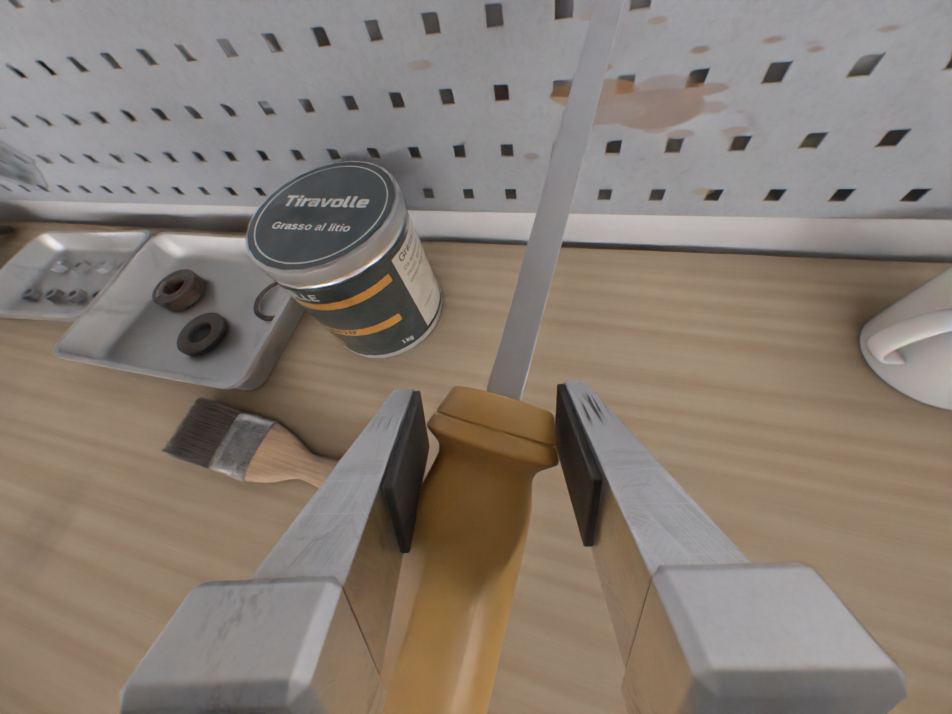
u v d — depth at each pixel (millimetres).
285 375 331
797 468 226
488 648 71
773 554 207
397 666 69
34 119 335
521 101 223
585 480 67
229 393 332
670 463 240
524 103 223
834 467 223
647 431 252
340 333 287
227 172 338
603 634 202
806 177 225
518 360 90
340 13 203
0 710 235
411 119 249
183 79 263
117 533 282
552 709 190
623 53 190
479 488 76
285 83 247
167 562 264
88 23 242
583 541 71
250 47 231
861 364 251
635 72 196
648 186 254
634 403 264
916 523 204
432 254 379
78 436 336
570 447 78
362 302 250
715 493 227
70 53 266
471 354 308
